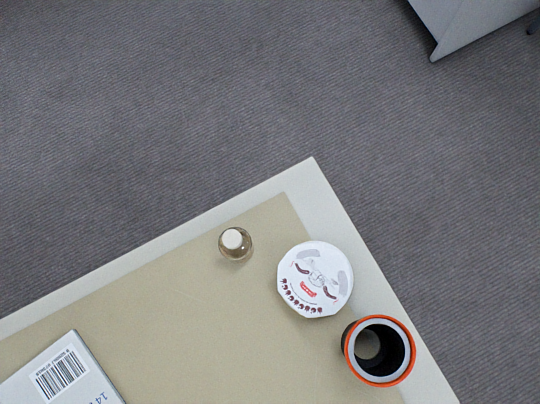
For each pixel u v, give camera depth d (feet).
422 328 4.517
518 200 4.762
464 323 4.517
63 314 2.220
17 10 5.375
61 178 4.929
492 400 4.363
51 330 2.205
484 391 4.382
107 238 4.779
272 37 5.224
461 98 5.014
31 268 4.732
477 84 5.045
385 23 5.228
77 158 4.972
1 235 4.812
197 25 5.278
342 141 4.942
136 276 2.250
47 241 4.787
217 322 2.195
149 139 4.999
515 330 4.492
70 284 2.259
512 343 4.467
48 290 4.680
